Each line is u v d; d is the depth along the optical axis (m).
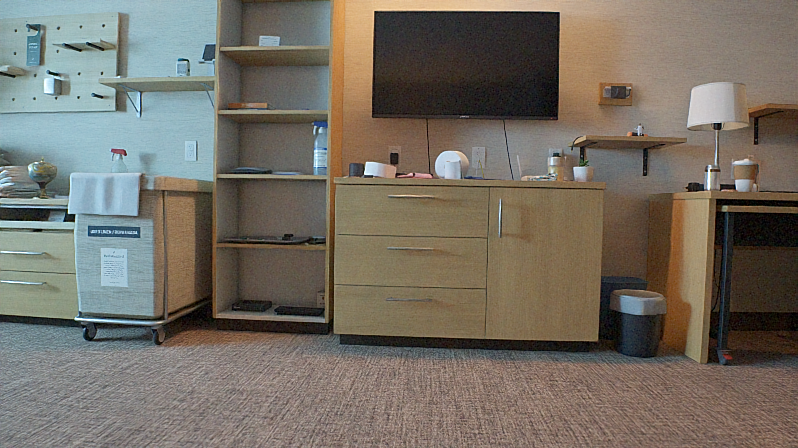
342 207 2.084
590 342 2.269
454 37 2.388
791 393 1.604
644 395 1.615
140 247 2.008
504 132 2.535
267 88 2.561
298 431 1.327
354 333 2.100
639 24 2.473
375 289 2.088
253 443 1.249
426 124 2.557
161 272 2.032
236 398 1.539
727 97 2.140
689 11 2.455
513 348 2.132
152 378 1.680
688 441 1.280
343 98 2.578
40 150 2.691
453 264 2.065
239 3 2.507
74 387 1.559
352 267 2.091
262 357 1.962
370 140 2.577
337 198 2.084
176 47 2.622
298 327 2.339
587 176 2.069
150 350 1.996
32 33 2.629
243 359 1.929
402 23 2.401
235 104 2.371
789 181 2.454
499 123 2.535
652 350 2.031
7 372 1.654
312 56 2.379
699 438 1.296
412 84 2.409
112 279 2.018
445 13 2.387
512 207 2.042
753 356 2.036
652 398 1.588
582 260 2.032
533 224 2.039
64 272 2.224
